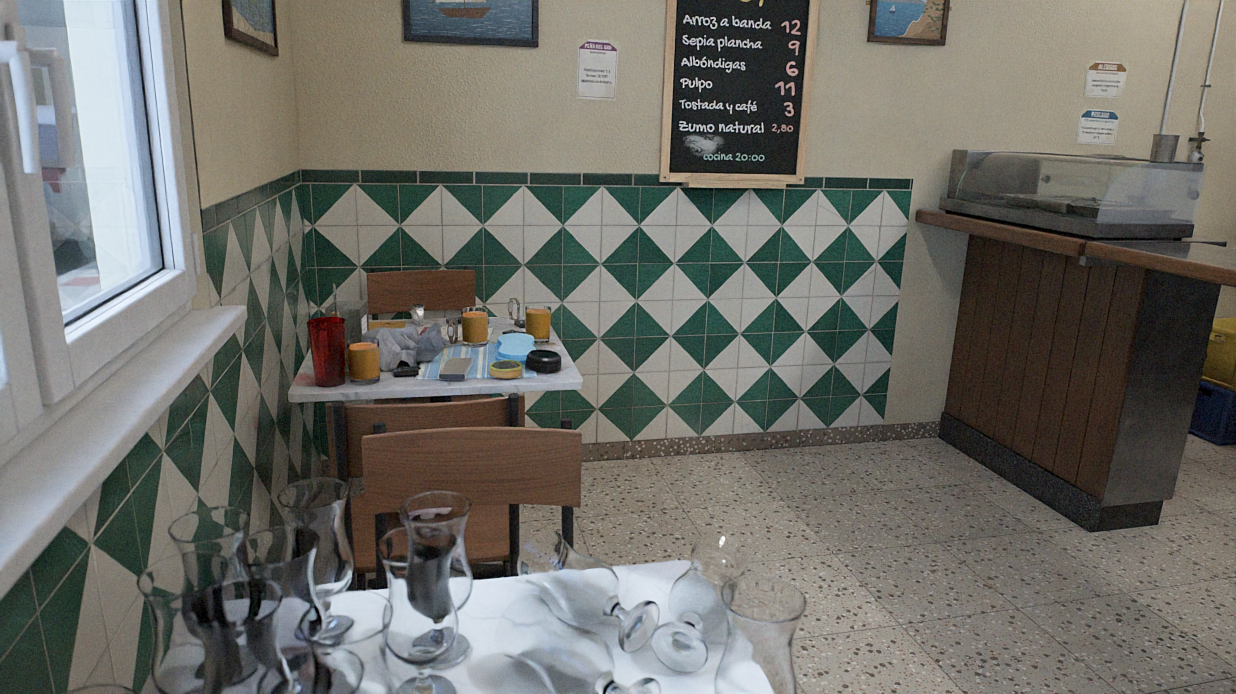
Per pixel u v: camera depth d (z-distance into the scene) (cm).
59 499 79.6
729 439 343.7
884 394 356.0
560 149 295.2
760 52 301.4
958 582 249.3
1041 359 304.5
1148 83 345.9
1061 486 295.0
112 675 104.2
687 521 283.6
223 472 163.8
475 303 293.0
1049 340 300.1
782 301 332.3
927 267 344.1
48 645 87.3
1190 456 354.0
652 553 261.6
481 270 300.2
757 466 331.4
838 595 240.7
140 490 117.1
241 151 189.1
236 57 186.3
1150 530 285.4
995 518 291.8
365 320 217.8
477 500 145.3
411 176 285.5
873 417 357.8
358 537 177.8
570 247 305.7
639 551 262.6
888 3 308.3
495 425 158.4
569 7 282.9
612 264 311.3
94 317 110.9
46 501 79.0
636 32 290.5
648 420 332.4
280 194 238.0
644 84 296.0
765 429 346.6
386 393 187.5
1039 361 305.5
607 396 325.3
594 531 274.6
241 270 185.6
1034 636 222.9
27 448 91.1
